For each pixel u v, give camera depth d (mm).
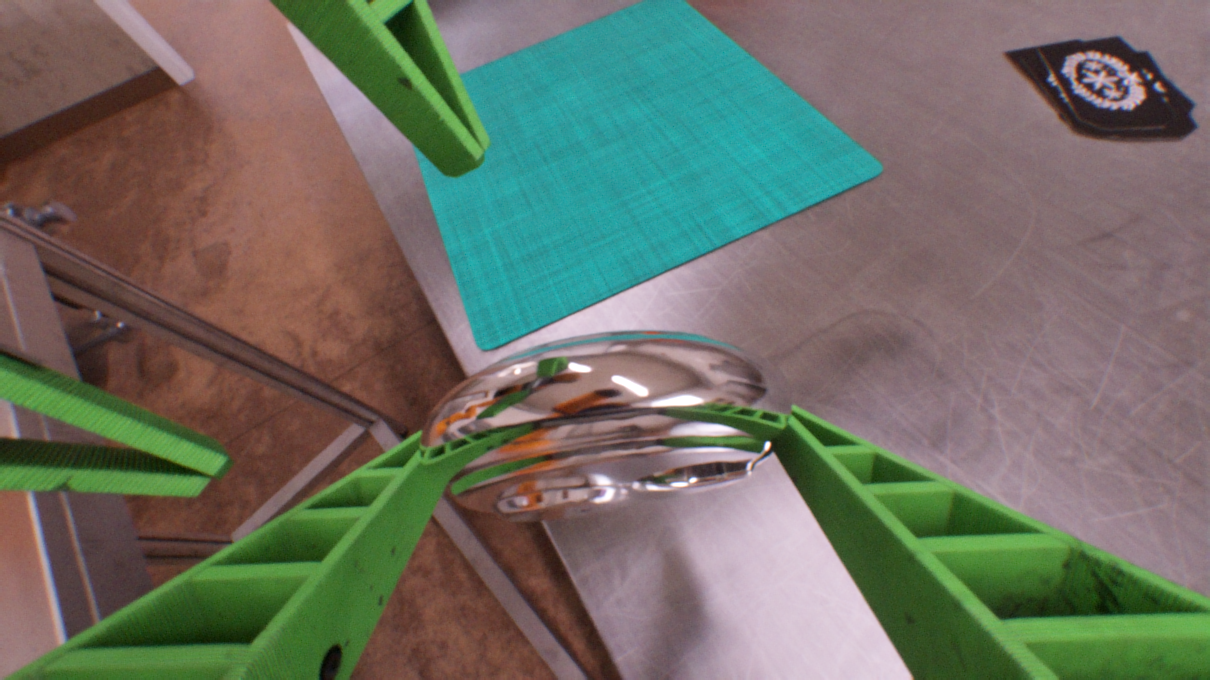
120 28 1995
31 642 206
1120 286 226
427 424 68
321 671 51
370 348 1258
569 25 430
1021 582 51
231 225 1623
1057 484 189
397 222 331
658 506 209
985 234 252
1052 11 334
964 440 203
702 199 294
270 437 1167
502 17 458
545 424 55
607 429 55
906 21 355
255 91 2082
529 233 303
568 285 277
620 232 291
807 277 256
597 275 277
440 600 919
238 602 55
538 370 57
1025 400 207
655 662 180
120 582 249
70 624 212
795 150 303
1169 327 213
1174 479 184
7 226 436
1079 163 265
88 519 263
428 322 1272
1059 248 241
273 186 1700
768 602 184
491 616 891
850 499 63
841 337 235
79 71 2021
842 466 68
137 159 1947
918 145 291
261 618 55
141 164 1922
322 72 459
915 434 207
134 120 2125
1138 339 212
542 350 61
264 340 1333
